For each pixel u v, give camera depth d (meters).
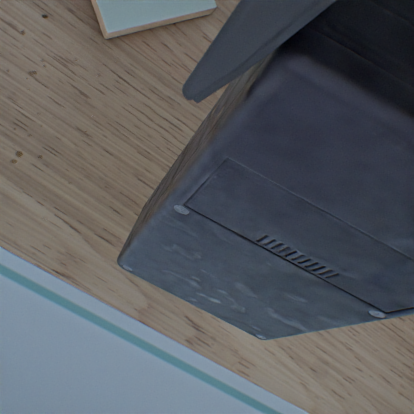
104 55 0.208
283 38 0.053
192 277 0.132
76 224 0.198
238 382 0.209
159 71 0.215
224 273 0.120
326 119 0.061
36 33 0.200
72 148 0.200
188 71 0.219
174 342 0.203
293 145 0.068
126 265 0.147
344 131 0.061
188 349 0.204
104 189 0.202
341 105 0.058
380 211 0.072
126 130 0.208
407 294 0.091
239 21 0.053
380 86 0.057
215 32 0.225
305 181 0.074
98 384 0.192
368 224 0.077
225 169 0.080
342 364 0.228
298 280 0.105
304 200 0.078
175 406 0.200
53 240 0.194
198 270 0.125
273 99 0.062
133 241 0.130
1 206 0.190
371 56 0.059
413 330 0.241
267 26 0.052
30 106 0.197
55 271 0.193
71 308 0.192
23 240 0.191
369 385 0.231
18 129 0.194
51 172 0.197
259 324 0.143
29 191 0.193
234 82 0.087
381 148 0.061
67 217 0.197
